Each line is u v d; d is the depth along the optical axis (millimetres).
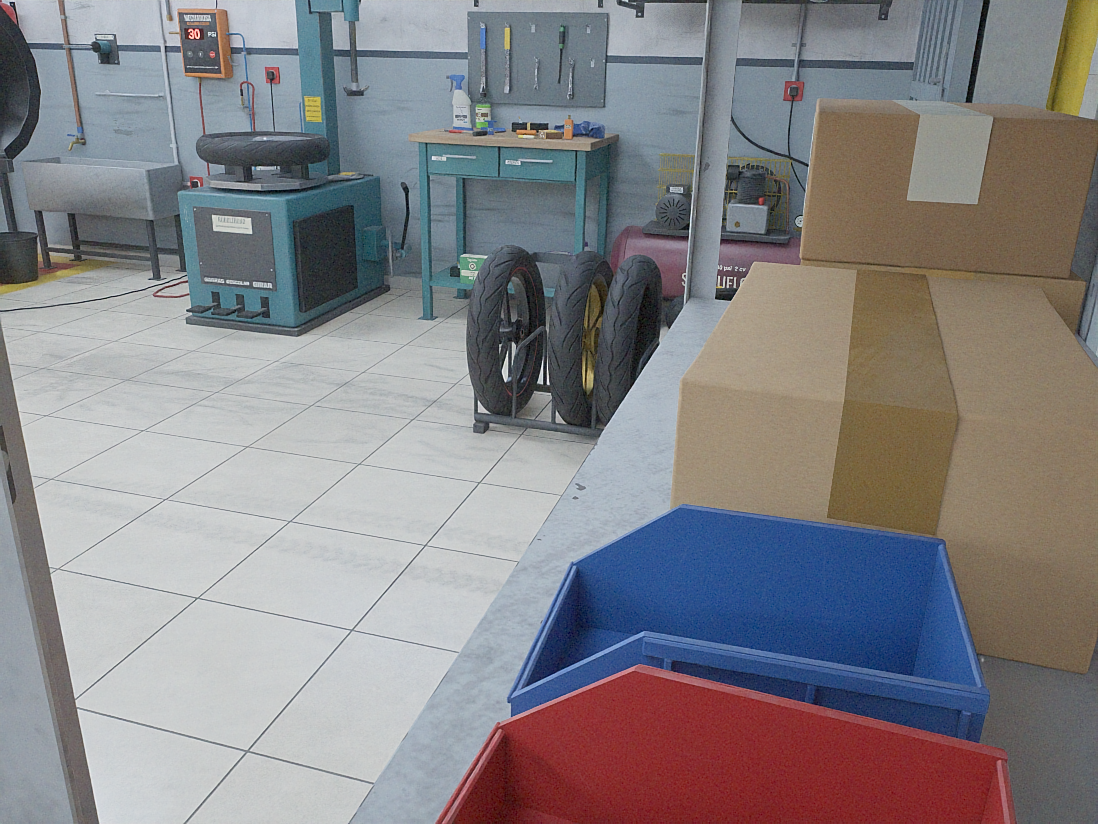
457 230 4800
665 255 4235
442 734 379
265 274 4147
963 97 2112
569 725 318
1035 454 399
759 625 422
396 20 4597
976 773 271
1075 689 416
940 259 683
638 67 4335
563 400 2955
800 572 408
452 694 403
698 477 454
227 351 3975
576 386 2924
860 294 607
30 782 157
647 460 643
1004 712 400
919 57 3187
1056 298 668
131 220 5466
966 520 417
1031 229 659
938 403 414
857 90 4097
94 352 3922
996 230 665
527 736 327
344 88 4392
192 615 2117
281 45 4820
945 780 276
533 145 4036
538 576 496
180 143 5193
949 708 297
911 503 422
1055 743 382
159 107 5155
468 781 305
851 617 409
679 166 4433
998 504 410
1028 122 638
